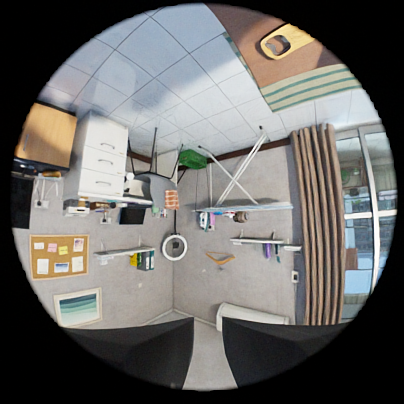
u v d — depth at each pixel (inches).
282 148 75.16
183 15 25.71
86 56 32.05
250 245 78.51
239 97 49.43
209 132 70.13
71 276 58.75
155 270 93.41
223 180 91.18
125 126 63.97
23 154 38.36
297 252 64.98
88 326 60.41
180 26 28.18
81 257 62.92
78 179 48.72
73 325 55.13
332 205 54.87
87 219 67.28
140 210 80.32
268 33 6.51
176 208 71.39
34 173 49.10
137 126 64.44
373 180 55.32
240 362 2.18
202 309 88.88
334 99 46.81
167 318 91.05
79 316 58.17
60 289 54.99
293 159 67.76
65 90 41.65
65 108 49.63
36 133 41.41
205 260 91.71
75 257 61.02
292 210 69.89
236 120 61.59
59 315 51.72
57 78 36.17
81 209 52.49
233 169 88.47
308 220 64.94
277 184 74.76
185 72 40.16
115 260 75.35
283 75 9.08
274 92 46.29
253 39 6.98
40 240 51.88
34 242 50.05
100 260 65.01
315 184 59.52
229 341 2.76
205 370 52.83
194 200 101.18
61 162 47.56
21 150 37.76
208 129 67.81
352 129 62.46
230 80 42.86
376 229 52.98
